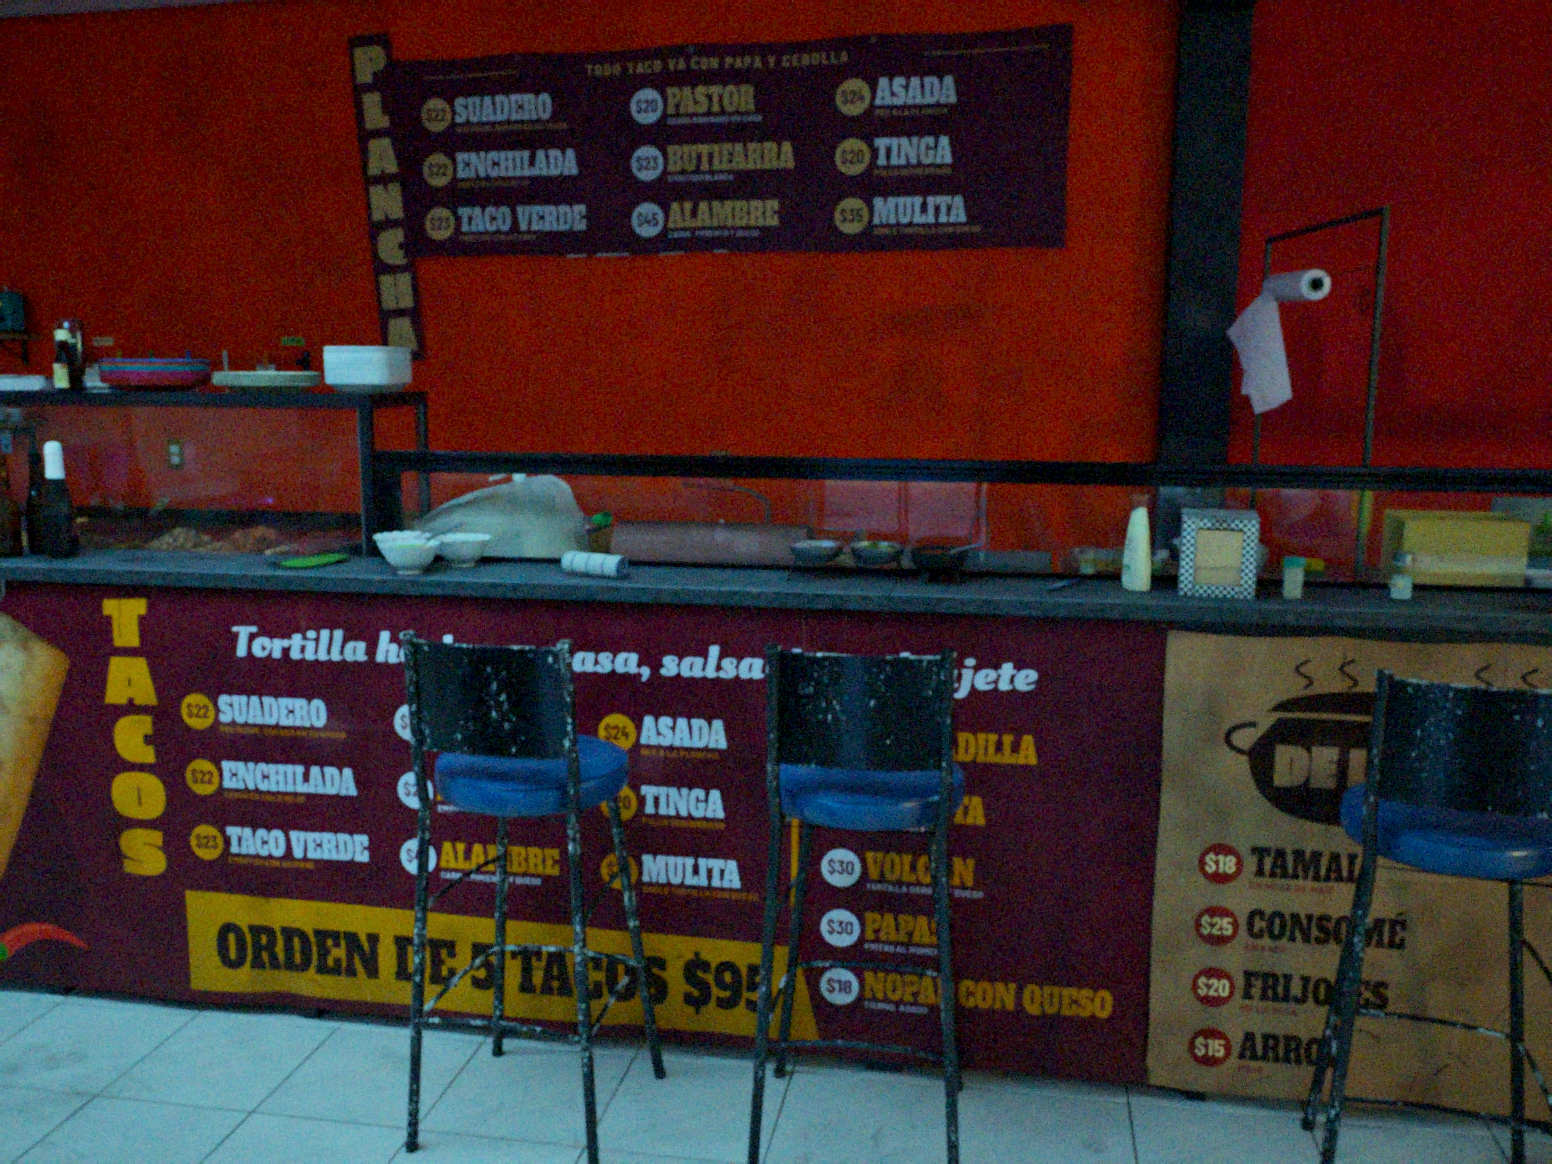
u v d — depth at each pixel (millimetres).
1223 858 2641
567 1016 2936
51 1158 2536
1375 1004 2631
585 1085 2449
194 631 2942
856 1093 2769
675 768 2802
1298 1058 2673
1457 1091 2637
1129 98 4165
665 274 4609
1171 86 4131
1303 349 4161
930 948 2771
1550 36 3869
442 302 4822
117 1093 2759
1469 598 2617
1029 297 4332
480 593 2793
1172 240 4081
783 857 2794
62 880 3102
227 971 3060
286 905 3011
